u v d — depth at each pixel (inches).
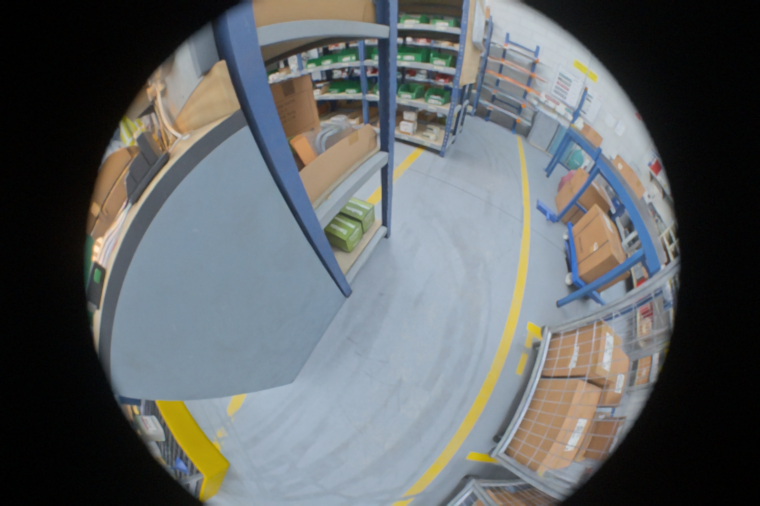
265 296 15.10
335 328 34.65
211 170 6.07
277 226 13.18
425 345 33.01
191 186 5.35
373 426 25.90
